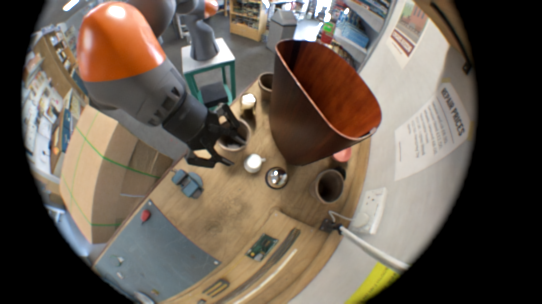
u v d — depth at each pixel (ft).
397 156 0.727
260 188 1.285
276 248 0.800
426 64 0.497
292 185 1.305
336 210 1.057
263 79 1.954
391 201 0.477
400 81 1.077
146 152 2.542
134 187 1.914
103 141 1.368
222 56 3.031
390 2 1.222
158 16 0.646
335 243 0.659
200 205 1.112
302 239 0.847
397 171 0.622
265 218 1.072
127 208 1.469
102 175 1.095
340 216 0.888
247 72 6.628
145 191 2.270
